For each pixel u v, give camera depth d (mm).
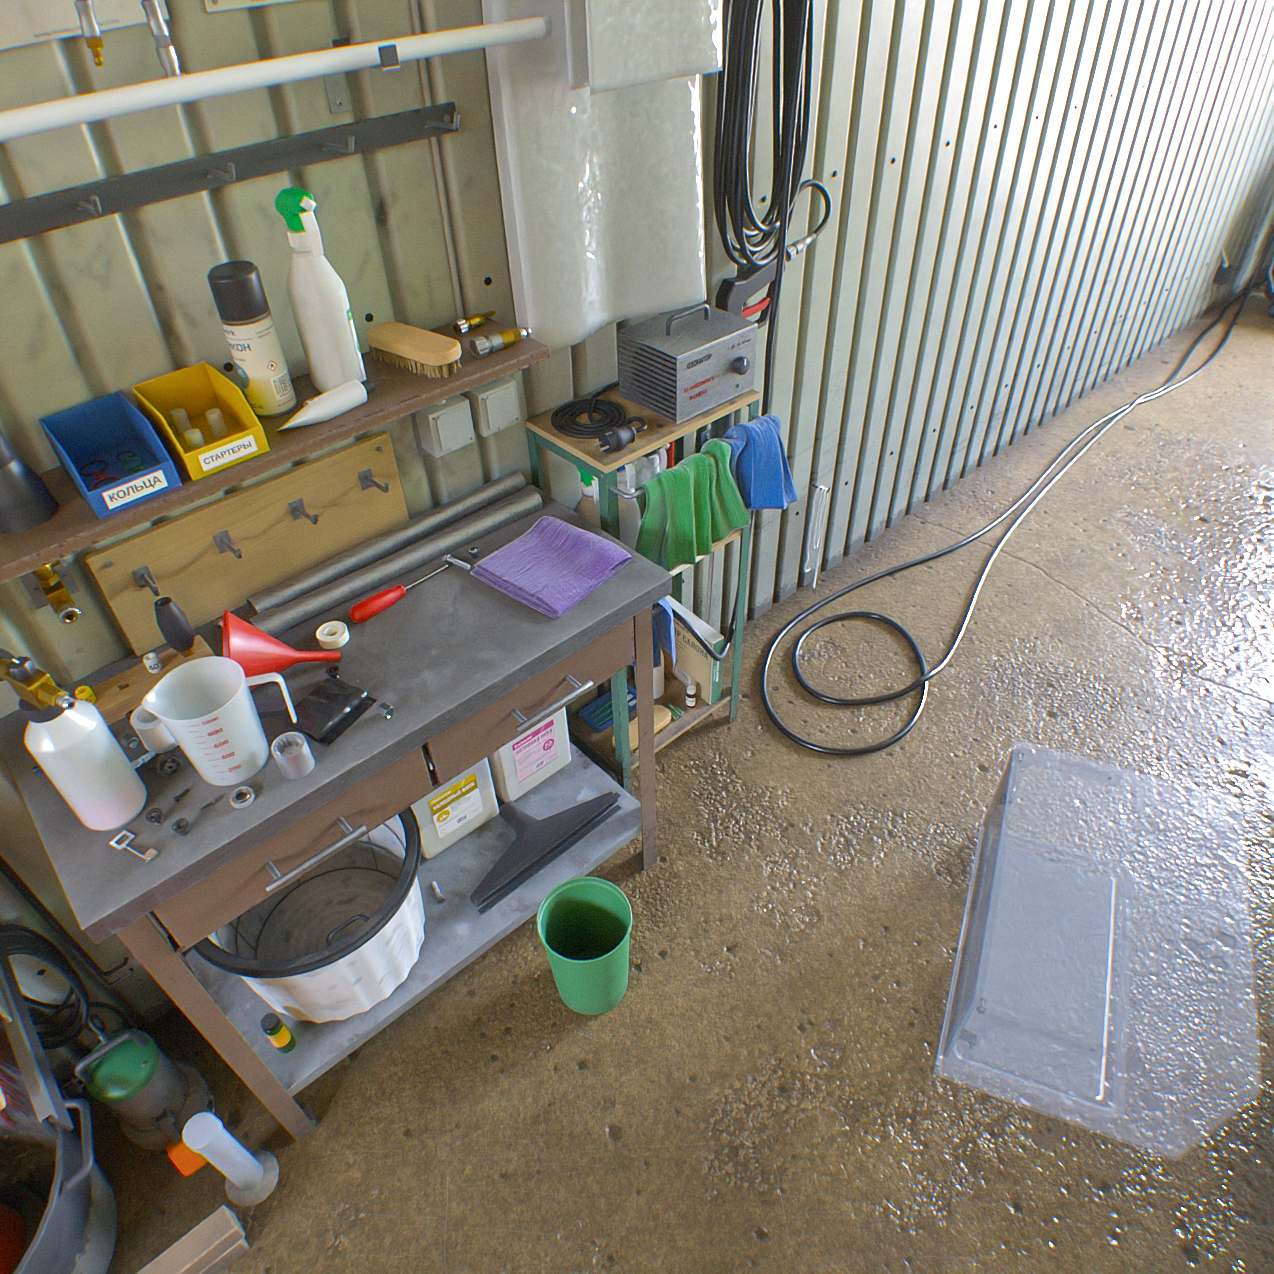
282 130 1141
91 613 1278
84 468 1125
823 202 1934
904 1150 1565
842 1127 1598
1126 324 3606
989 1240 1450
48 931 1504
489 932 1719
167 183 1064
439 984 1666
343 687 1257
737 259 1746
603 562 1452
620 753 2053
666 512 1617
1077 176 2681
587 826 1892
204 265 1150
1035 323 2987
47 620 1237
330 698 1239
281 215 1126
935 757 2247
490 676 1295
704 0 1218
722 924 1917
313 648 1350
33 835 1384
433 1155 1579
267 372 1174
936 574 2801
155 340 1155
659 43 1211
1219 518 2999
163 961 1150
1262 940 1839
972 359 2820
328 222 1234
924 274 2359
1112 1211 1472
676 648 2261
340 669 1314
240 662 1205
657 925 1922
